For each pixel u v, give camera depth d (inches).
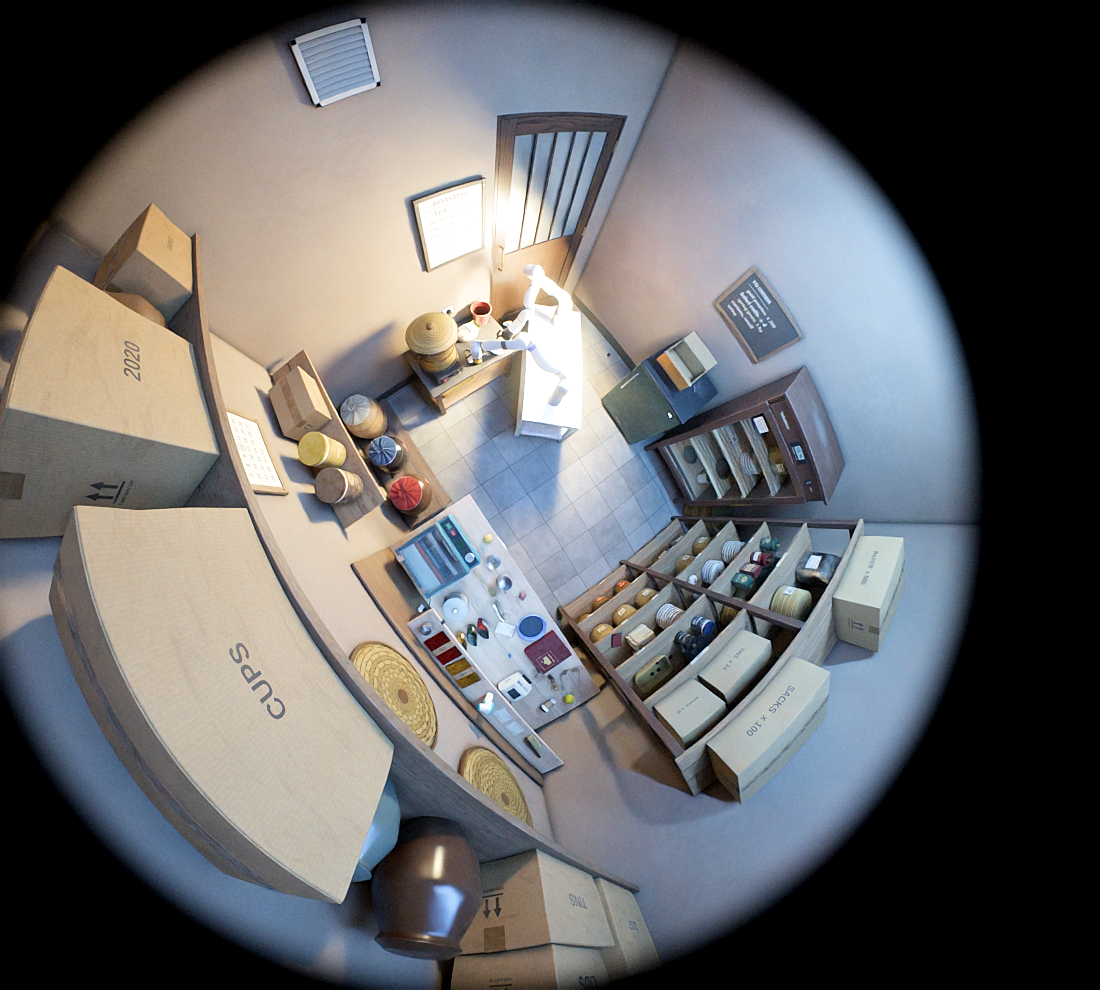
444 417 99.40
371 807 7.81
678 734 26.93
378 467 83.12
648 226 46.82
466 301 72.44
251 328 38.45
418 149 23.17
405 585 58.49
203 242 18.42
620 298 77.24
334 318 51.26
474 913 5.16
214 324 31.47
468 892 6.25
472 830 12.38
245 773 4.85
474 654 62.68
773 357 40.59
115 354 6.57
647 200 40.28
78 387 4.28
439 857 8.43
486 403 99.36
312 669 11.79
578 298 96.02
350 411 76.69
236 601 9.80
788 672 20.22
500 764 34.84
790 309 29.29
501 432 98.84
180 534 8.30
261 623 10.54
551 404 77.25
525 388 78.51
